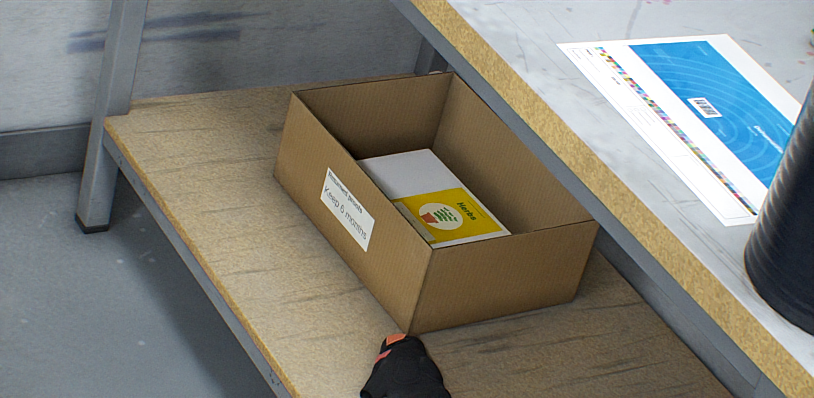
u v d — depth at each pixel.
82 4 3.030
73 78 3.105
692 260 1.793
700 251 1.795
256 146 2.987
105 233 3.091
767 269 1.744
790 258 1.716
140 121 2.970
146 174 2.860
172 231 2.808
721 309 1.767
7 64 3.026
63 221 3.091
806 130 1.691
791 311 1.728
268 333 2.622
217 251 2.746
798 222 1.702
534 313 2.799
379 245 2.709
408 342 2.633
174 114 3.008
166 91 3.216
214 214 2.817
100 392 2.783
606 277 2.916
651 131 1.953
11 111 3.083
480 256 2.664
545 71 2.005
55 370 2.800
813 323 1.717
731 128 1.996
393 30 3.391
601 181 1.894
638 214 1.852
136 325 2.923
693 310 1.852
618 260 3.067
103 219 3.078
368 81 2.924
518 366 2.689
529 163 2.877
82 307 2.929
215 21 3.181
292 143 2.868
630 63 2.061
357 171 2.731
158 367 2.856
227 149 2.962
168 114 3.004
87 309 2.927
